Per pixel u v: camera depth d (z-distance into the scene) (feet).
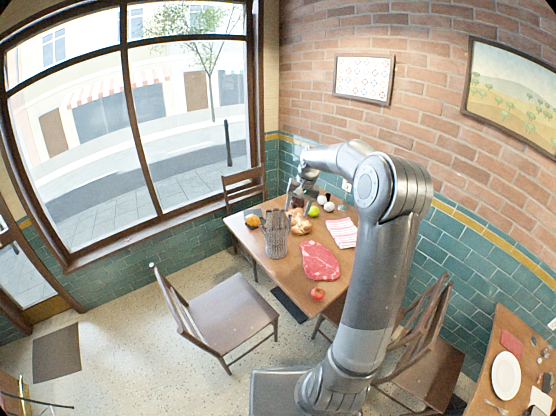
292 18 3.519
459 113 1.989
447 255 2.866
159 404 2.539
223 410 2.722
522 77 0.876
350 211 4.289
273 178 6.532
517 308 1.599
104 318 3.957
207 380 3.249
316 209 3.994
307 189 2.234
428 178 0.737
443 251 2.925
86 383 2.242
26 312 2.430
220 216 5.907
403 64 2.360
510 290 1.762
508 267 1.807
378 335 0.791
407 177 0.704
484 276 2.240
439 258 3.024
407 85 2.485
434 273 3.175
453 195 2.529
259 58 4.193
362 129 3.580
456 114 2.036
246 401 2.944
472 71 1.503
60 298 3.440
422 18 1.646
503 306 1.849
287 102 4.947
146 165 4.100
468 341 2.549
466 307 2.608
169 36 2.903
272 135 5.686
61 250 3.170
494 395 0.803
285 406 1.304
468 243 2.457
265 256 3.229
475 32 1.132
